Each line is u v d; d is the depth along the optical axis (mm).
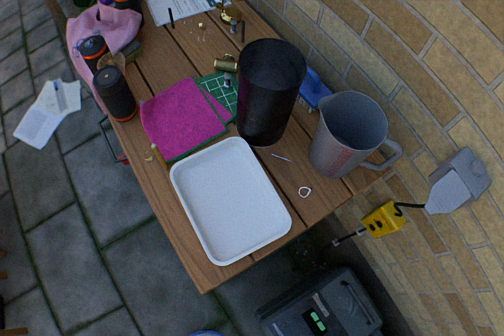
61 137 1611
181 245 533
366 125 523
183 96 631
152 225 1443
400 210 604
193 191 566
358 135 559
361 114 518
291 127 619
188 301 1320
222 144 578
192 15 738
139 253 1393
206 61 679
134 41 664
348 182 579
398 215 641
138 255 1390
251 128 537
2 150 1581
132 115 602
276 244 536
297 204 562
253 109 477
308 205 562
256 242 533
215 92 645
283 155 597
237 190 568
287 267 1382
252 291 1341
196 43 700
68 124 1642
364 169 589
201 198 562
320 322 882
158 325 1275
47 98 1711
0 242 1378
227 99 638
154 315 1292
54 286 1315
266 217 551
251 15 739
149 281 1348
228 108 630
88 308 1287
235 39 706
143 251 1397
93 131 1625
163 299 1320
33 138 1609
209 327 1279
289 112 506
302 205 562
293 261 1392
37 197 1479
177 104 624
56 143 1598
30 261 1353
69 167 1546
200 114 616
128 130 614
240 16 716
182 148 591
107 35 666
